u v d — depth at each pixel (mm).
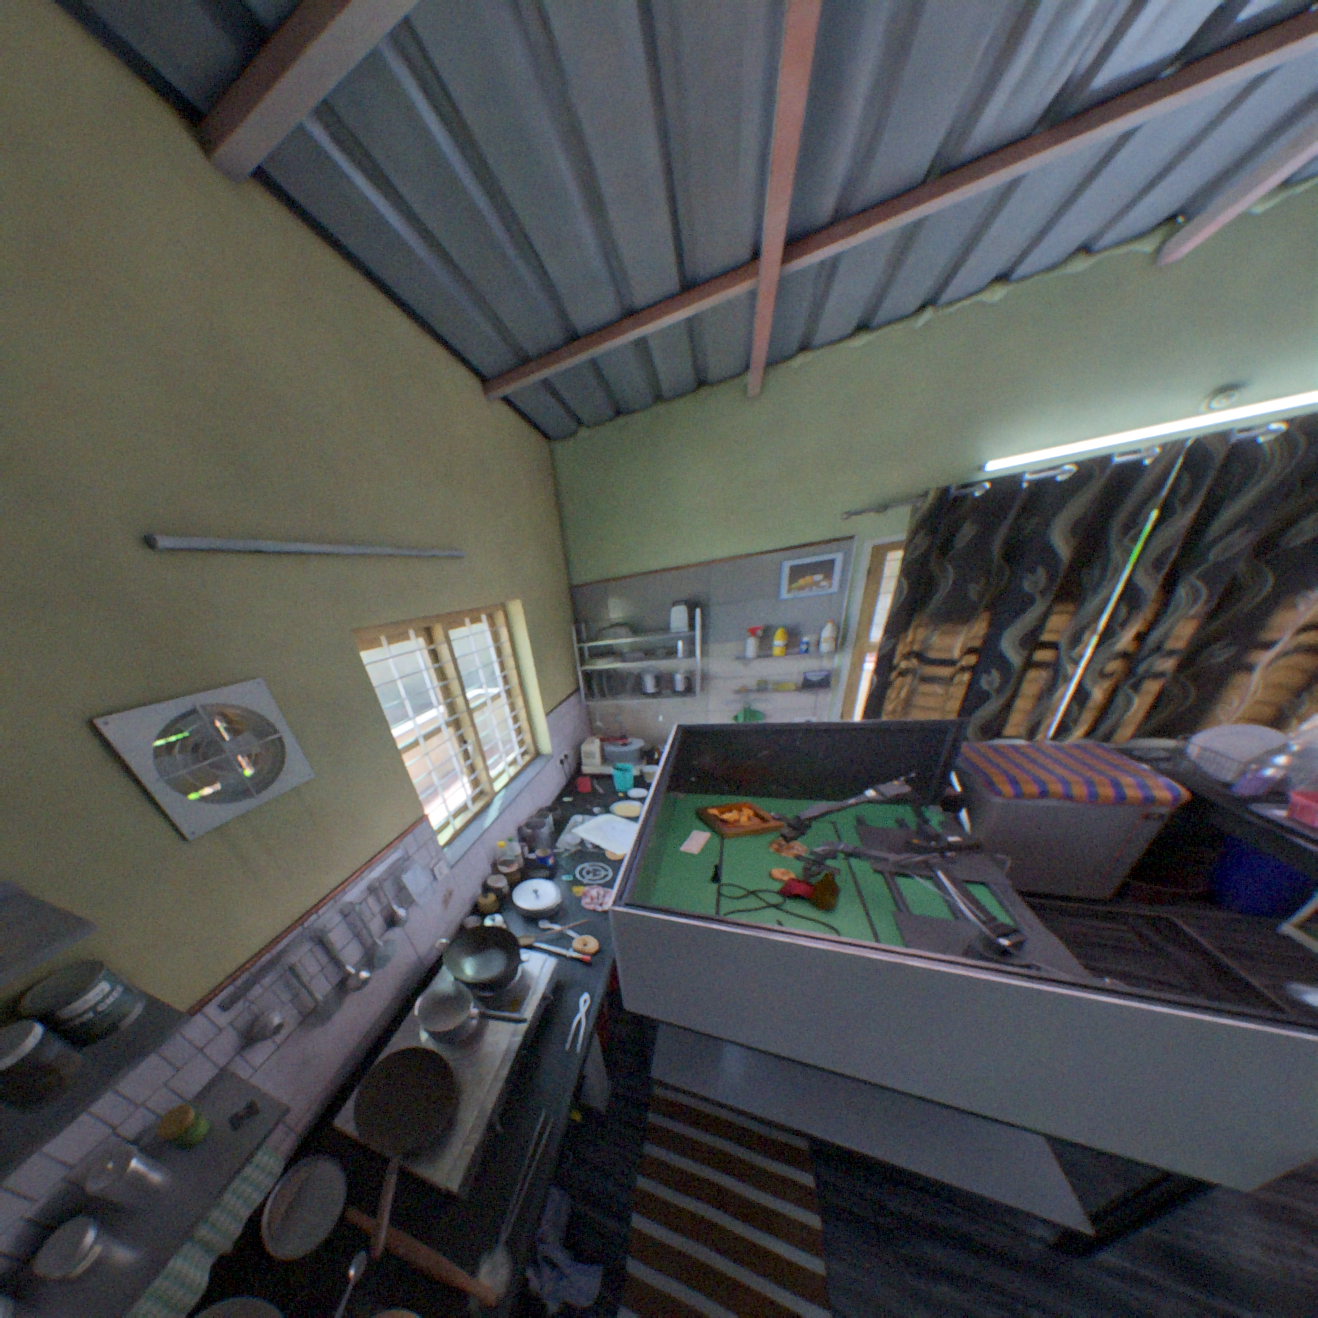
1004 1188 1176
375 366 1295
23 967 500
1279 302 1472
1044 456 1833
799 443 2123
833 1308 1149
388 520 1363
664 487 2435
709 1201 1379
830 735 2123
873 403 1957
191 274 851
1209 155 1224
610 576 2809
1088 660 2058
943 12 832
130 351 769
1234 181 1326
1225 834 2292
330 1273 892
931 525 1998
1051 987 763
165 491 823
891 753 2056
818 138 1033
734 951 1030
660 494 2461
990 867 1648
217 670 917
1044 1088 881
